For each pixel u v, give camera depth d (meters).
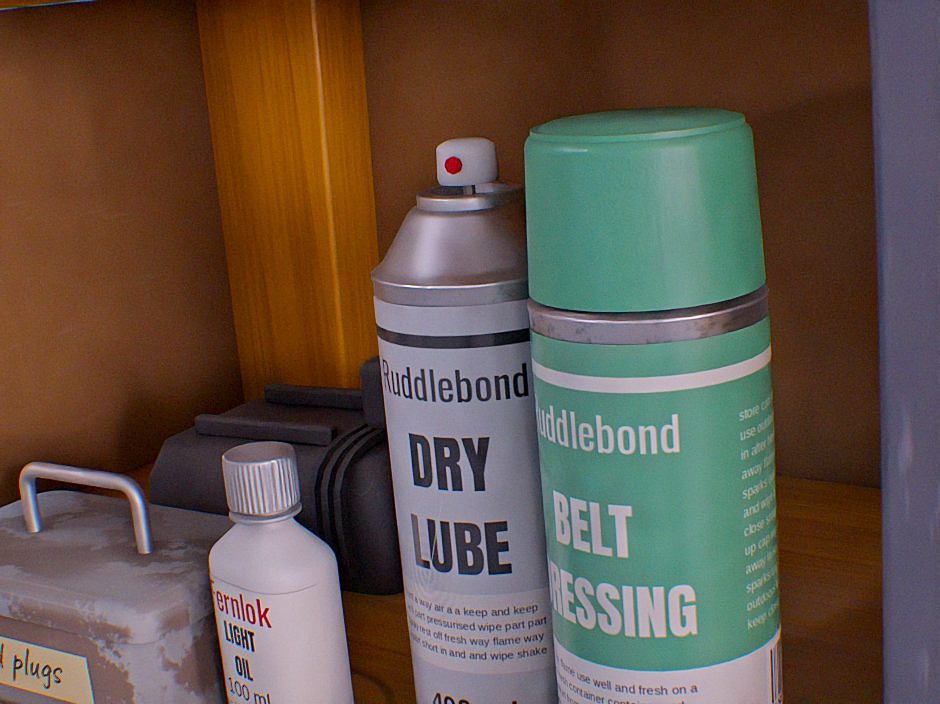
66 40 0.796
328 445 0.661
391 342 0.479
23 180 0.782
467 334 0.464
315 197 0.849
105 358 0.835
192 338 0.885
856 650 0.567
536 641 0.489
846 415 0.736
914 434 0.211
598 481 0.415
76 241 0.813
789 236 0.730
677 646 0.420
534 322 0.423
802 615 0.602
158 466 0.702
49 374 0.805
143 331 0.855
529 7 0.783
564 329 0.410
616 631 0.424
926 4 0.195
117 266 0.836
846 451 0.740
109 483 0.570
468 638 0.490
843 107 0.698
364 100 0.858
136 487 0.566
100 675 0.539
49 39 0.788
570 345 0.409
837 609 0.604
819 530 0.686
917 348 0.208
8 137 0.773
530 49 0.789
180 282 0.874
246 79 0.858
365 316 0.879
